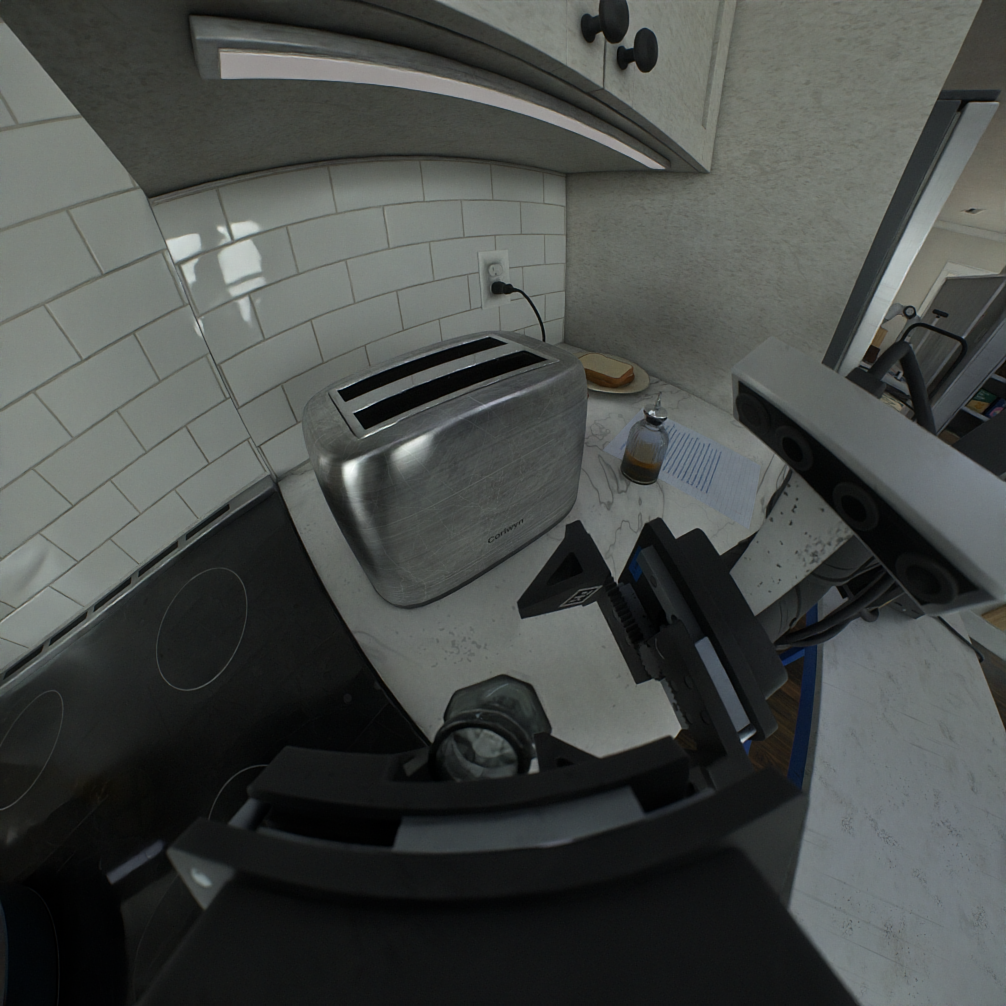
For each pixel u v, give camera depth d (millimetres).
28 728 145
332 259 350
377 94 133
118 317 192
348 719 234
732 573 111
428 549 263
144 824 124
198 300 255
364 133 200
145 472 299
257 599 320
